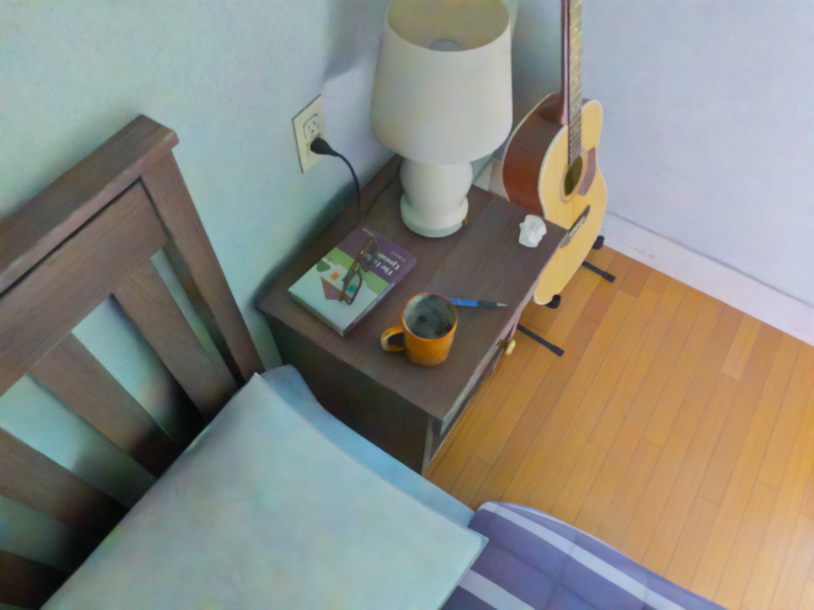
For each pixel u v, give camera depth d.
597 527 1.393
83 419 0.802
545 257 1.065
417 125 0.820
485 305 1.003
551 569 0.783
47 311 0.594
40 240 0.529
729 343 1.656
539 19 1.428
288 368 1.052
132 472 0.969
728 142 1.381
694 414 1.543
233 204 0.861
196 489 0.758
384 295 1.016
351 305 0.984
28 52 0.506
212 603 0.671
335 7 0.840
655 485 1.445
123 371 0.827
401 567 0.720
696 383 1.590
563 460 1.479
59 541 0.885
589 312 1.708
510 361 1.624
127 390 0.855
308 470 0.778
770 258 1.544
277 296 1.019
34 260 0.532
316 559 0.706
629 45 1.349
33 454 0.682
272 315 0.999
